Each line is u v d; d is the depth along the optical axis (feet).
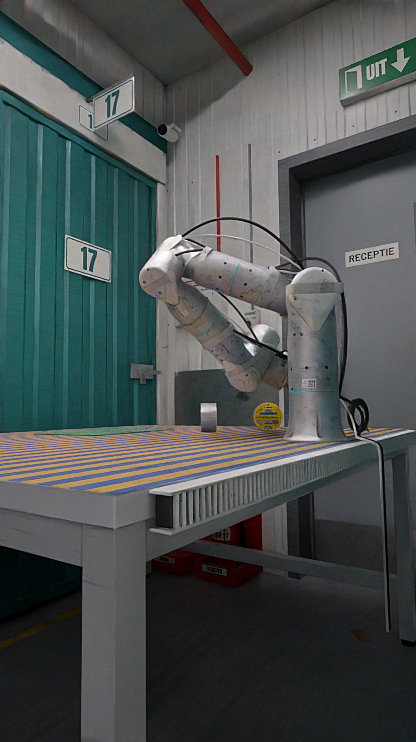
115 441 3.994
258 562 6.444
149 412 8.705
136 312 8.525
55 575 6.793
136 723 1.575
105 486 1.662
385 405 7.424
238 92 8.696
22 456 2.786
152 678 4.769
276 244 8.075
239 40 8.581
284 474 2.356
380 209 7.657
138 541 1.633
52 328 6.947
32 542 1.774
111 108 7.509
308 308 3.676
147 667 4.974
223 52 8.866
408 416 7.222
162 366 8.943
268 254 8.133
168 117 9.670
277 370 4.889
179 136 9.423
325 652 5.234
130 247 8.528
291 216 7.982
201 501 1.743
